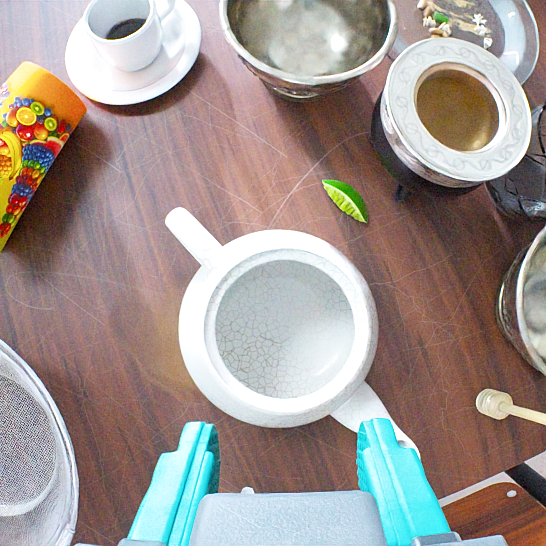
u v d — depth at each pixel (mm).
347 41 346
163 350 348
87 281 350
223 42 371
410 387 353
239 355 342
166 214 357
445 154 263
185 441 157
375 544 67
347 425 304
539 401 356
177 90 366
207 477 139
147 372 346
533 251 282
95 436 340
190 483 133
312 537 69
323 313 349
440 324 358
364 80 373
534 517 363
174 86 366
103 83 357
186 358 295
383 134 290
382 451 148
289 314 348
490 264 364
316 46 351
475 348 358
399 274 360
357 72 287
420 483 128
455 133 337
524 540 341
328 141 367
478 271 363
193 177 360
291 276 349
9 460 334
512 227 368
